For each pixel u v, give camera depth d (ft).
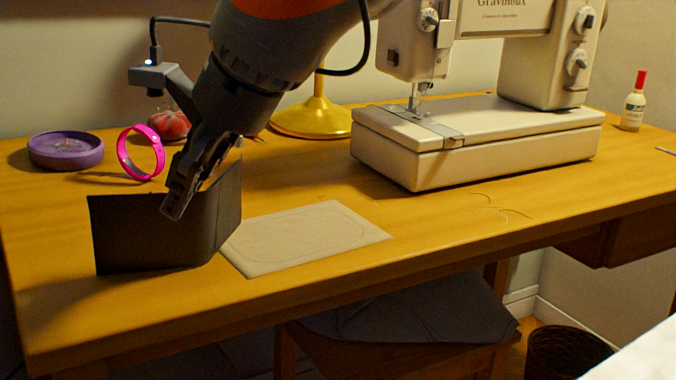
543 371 4.517
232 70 1.751
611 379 1.769
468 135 2.992
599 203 3.018
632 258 3.372
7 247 2.301
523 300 6.371
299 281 2.203
